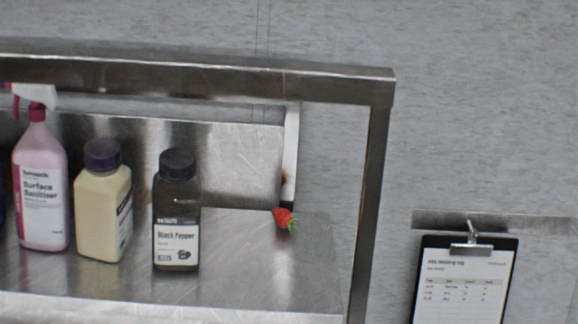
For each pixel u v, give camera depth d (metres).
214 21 1.520
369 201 1.135
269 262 1.483
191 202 1.382
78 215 1.404
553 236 1.744
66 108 1.565
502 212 1.712
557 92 1.615
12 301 1.335
